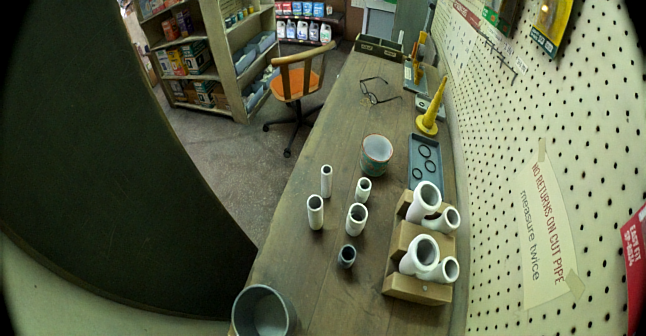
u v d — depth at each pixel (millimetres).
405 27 1136
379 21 1716
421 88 748
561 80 115
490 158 334
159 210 286
